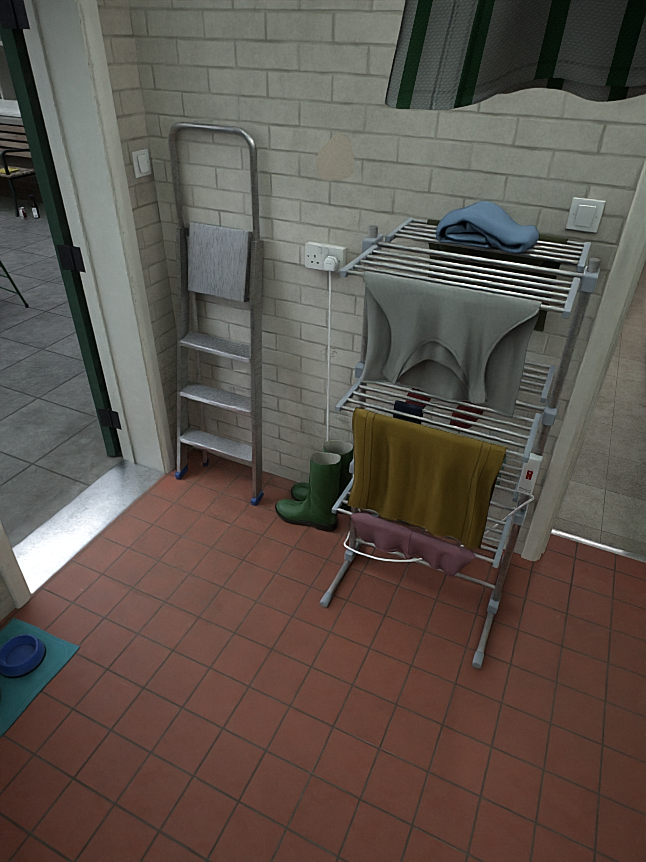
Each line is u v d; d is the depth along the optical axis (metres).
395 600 2.161
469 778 1.652
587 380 1.850
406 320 1.365
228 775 1.646
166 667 1.917
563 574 2.282
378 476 1.680
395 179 1.794
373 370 1.512
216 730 1.750
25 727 1.745
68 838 1.511
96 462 2.800
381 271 1.388
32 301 4.384
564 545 2.411
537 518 2.214
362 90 1.701
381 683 1.886
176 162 2.063
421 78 0.411
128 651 1.963
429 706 1.825
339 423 2.412
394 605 2.142
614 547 2.405
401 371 1.442
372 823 1.554
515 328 1.297
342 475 2.377
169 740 1.722
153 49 1.909
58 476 2.709
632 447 2.993
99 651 1.961
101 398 2.631
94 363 2.536
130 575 2.233
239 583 2.212
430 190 1.766
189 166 2.080
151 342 2.377
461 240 1.526
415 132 1.699
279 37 1.722
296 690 1.860
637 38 0.350
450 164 1.703
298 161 1.897
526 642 2.024
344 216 1.928
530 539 2.281
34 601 2.124
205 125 1.935
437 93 0.405
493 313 1.268
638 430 3.123
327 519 2.410
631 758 1.707
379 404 2.272
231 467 2.790
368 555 2.241
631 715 1.815
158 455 2.684
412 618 2.097
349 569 2.280
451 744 1.730
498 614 2.119
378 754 1.702
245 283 2.161
